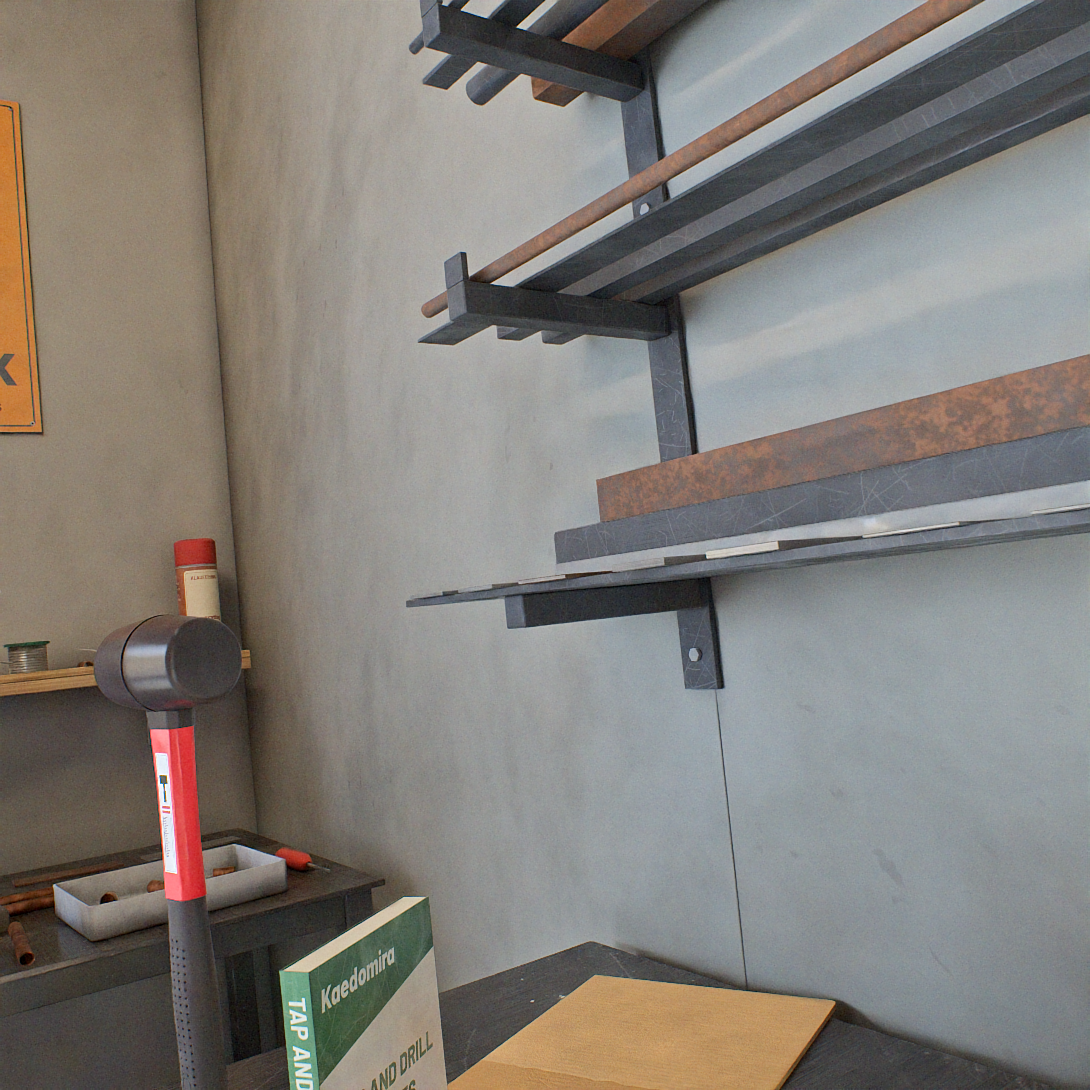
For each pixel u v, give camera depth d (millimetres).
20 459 1611
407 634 1294
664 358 883
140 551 1705
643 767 938
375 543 1356
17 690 1438
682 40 858
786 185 653
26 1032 1520
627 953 925
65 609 1625
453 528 1193
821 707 769
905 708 710
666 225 684
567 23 817
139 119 1785
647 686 929
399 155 1263
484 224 1115
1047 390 562
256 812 1769
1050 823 628
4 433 1601
